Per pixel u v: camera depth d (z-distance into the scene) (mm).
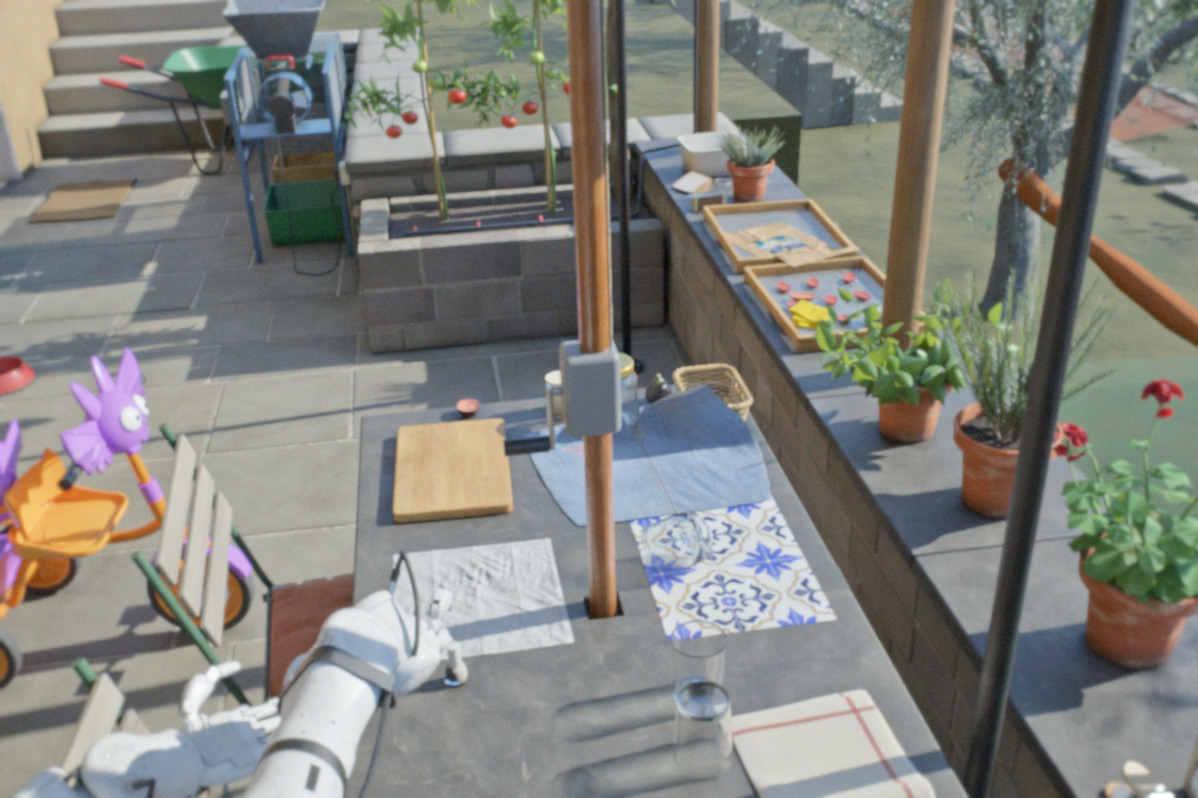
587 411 1540
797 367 2842
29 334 4496
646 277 4266
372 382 4047
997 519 2248
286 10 4814
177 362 4238
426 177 4579
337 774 1026
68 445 2394
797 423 2884
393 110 4299
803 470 2865
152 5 7164
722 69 5857
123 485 3500
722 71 5818
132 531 2733
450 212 4527
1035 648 1919
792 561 1817
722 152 4125
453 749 1489
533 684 1591
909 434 2494
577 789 1424
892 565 2327
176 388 4053
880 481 2380
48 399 4011
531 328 4292
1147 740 1733
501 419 2209
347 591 2164
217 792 2421
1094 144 1076
